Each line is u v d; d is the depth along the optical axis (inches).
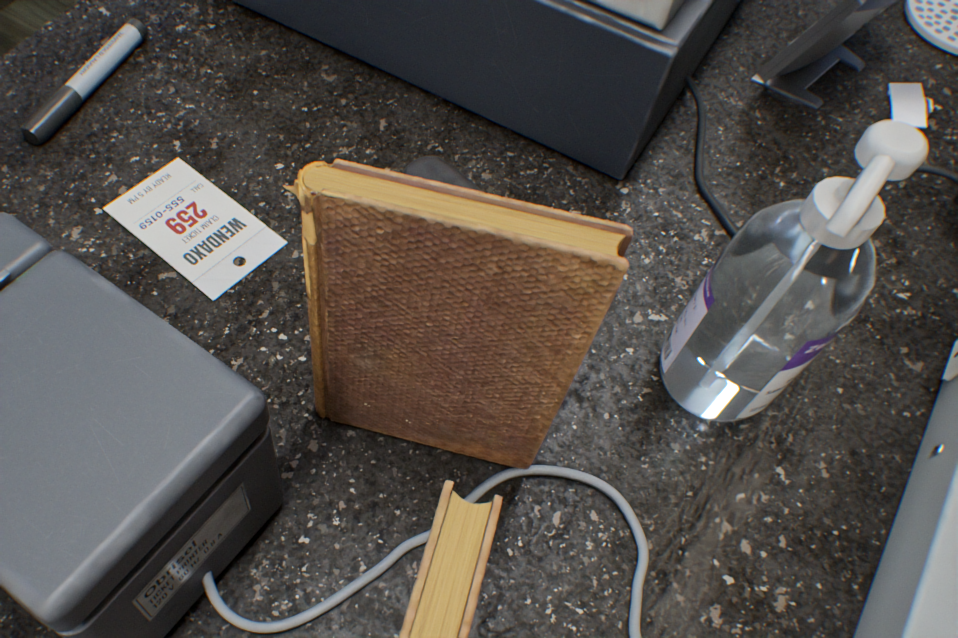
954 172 23.38
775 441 18.78
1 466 12.31
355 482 17.78
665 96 21.13
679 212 22.12
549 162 22.80
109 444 12.58
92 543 11.80
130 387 13.08
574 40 19.77
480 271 12.43
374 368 15.81
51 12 79.78
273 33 24.93
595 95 20.63
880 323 20.59
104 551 11.79
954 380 19.04
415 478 17.90
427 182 12.01
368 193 12.00
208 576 15.57
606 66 19.83
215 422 12.85
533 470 17.90
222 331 19.54
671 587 16.96
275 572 16.72
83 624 12.38
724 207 22.28
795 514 17.91
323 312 14.66
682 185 22.61
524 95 21.84
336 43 24.17
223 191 21.71
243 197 21.64
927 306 20.93
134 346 13.46
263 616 16.27
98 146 22.29
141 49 24.29
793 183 22.86
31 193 21.36
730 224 21.70
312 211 12.27
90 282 14.05
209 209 21.27
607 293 12.10
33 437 12.57
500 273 12.34
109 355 13.36
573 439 18.56
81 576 11.60
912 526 16.82
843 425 19.08
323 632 16.17
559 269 11.91
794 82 24.82
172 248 20.58
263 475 15.08
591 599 16.76
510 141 23.14
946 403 18.73
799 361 16.29
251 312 19.84
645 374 19.51
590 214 21.93
